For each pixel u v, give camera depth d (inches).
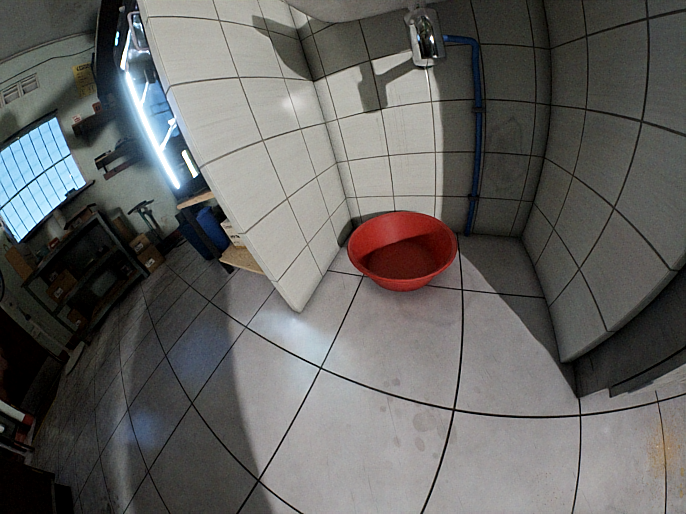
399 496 5.18
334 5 6.09
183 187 17.78
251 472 7.50
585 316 5.85
